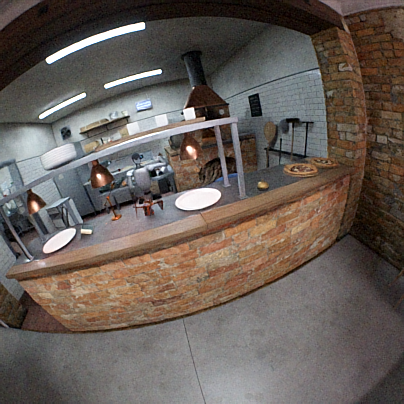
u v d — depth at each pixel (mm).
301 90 1584
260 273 1298
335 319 809
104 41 1267
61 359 846
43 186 2903
